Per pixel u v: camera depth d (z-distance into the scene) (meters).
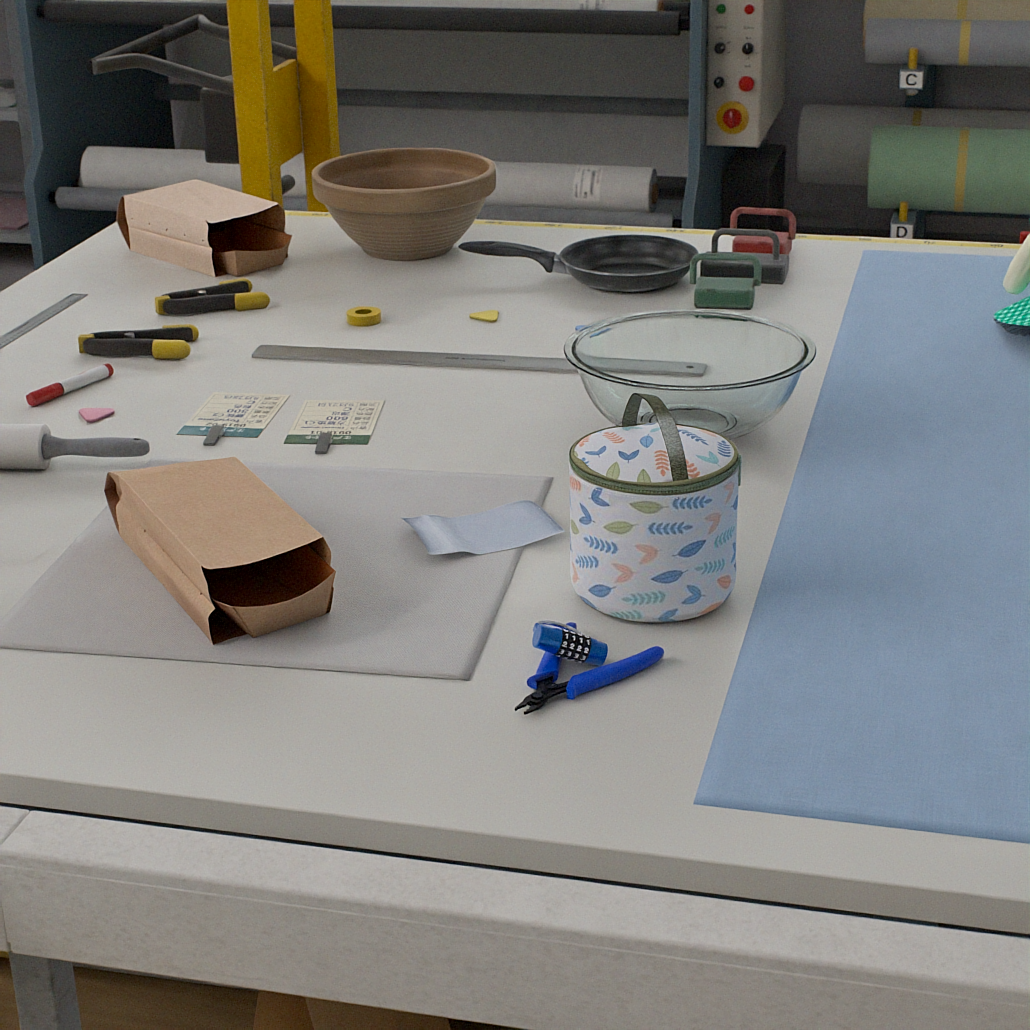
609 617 1.808
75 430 2.292
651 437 1.796
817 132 5.293
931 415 2.272
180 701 1.678
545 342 2.552
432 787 1.539
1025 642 1.742
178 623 1.814
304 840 1.525
